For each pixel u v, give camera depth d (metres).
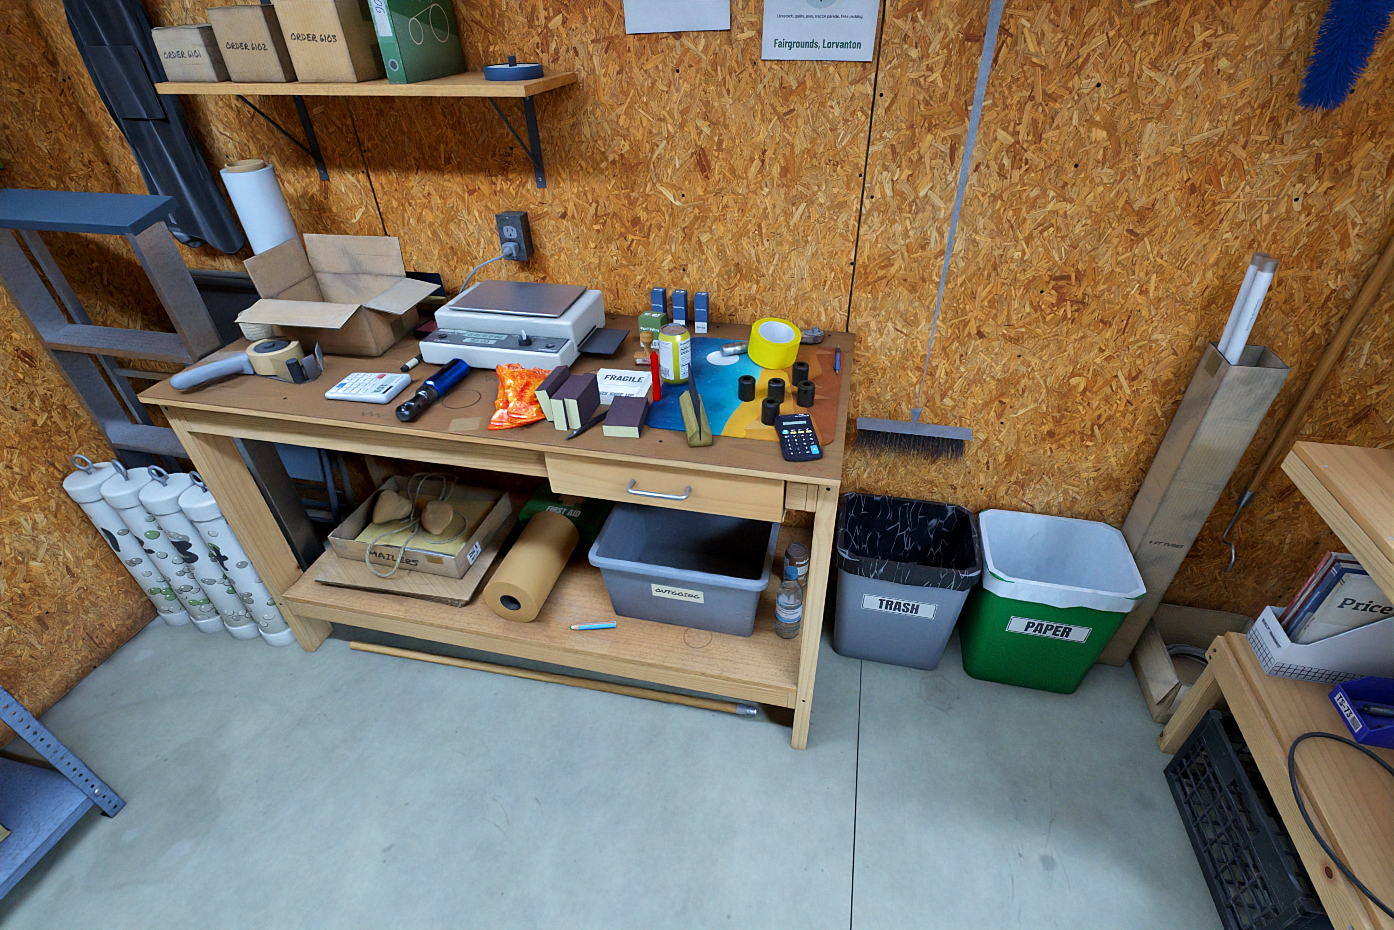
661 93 1.384
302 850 1.495
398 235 1.721
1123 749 1.653
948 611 1.682
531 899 1.405
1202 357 1.422
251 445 1.710
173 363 2.026
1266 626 1.354
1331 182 1.216
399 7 1.213
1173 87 1.188
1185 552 1.589
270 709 1.794
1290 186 1.233
